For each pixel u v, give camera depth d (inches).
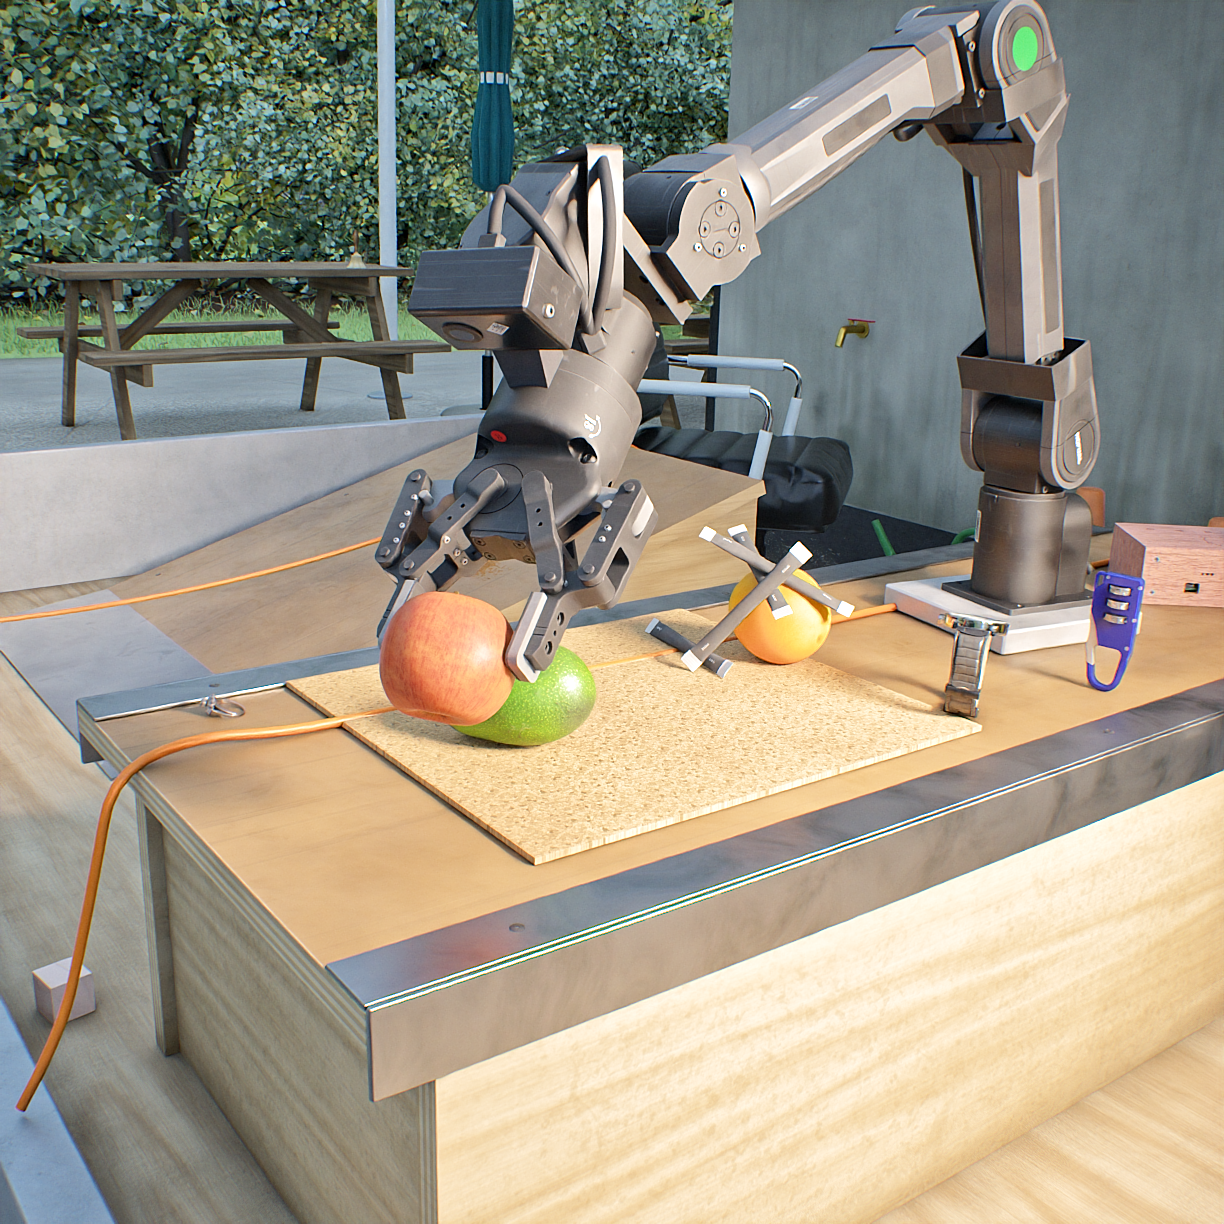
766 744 30.55
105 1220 25.95
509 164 242.14
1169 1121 33.50
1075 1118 33.58
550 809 26.92
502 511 26.17
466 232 27.16
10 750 54.17
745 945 24.72
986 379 38.79
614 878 24.29
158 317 227.32
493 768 28.81
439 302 24.56
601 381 26.58
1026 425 38.52
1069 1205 30.51
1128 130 115.72
